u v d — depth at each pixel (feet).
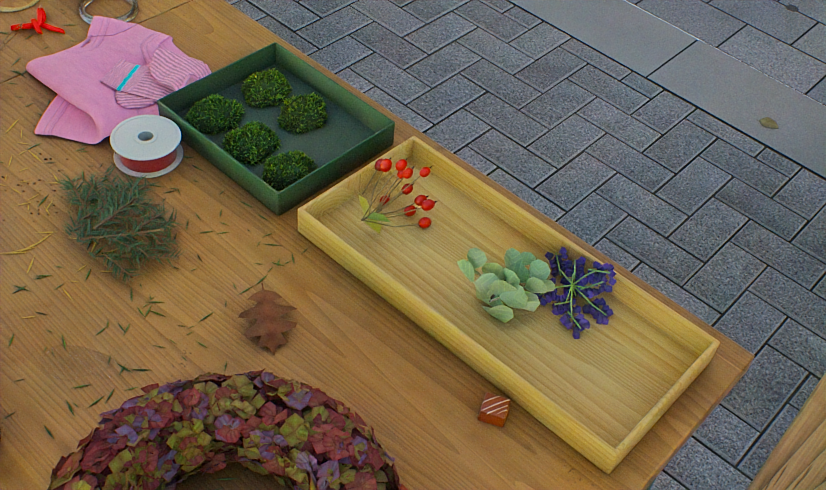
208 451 2.673
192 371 3.003
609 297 3.361
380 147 3.778
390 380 3.052
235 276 3.289
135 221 3.278
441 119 8.204
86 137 3.675
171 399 2.648
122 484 2.501
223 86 3.952
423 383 3.056
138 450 2.555
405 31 9.033
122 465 2.525
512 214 3.525
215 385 2.722
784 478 1.866
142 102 3.827
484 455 2.895
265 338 3.092
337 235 3.442
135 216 3.438
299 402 2.708
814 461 1.788
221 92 3.953
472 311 3.256
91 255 3.211
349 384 3.026
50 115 3.734
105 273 3.243
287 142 3.778
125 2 4.348
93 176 3.460
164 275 3.262
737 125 8.520
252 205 3.533
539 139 8.128
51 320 3.087
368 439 2.714
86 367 2.976
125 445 2.561
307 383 3.014
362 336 3.163
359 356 3.105
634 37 9.342
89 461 2.514
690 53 9.238
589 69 8.900
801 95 8.932
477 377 3.093
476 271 3.245
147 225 3.269
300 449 2.641
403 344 3.156
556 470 2.883
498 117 8.277
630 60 9.064
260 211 3.515
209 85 3.885
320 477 2.587
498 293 3.182
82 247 3.313
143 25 4.239
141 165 3.560
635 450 2.959
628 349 3.207
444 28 9.134
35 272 3.217
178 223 3.357
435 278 3.344
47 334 3.048
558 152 8.025
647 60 9.091
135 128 3.623
